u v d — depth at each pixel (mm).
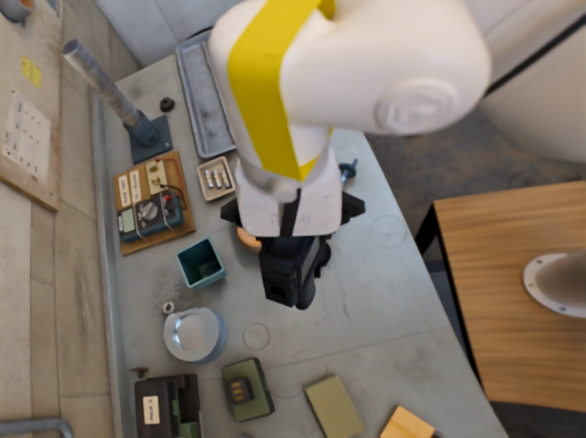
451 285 778
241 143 272
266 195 315
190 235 942
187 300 880
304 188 300
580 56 207
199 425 737
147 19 1781
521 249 718
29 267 729
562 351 640
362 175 799
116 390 824
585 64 206
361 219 767
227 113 258
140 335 899
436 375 602
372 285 709
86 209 1009
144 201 975
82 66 819
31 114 869
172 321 824
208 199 932
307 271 452
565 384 624
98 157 1130
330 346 703
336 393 643
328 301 738
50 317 736
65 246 866
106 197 1088
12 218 728
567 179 1295
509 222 744
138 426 683
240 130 256
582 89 207
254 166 286
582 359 627
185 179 1012
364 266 730
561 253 689
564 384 625
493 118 254
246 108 226
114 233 1051
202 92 1099
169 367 836
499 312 696
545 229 713
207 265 891
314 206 330
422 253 1097
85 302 865
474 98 170
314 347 716
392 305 678
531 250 710
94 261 962
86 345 812
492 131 1465
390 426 596
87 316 854
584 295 592
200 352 769
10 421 557
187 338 804
